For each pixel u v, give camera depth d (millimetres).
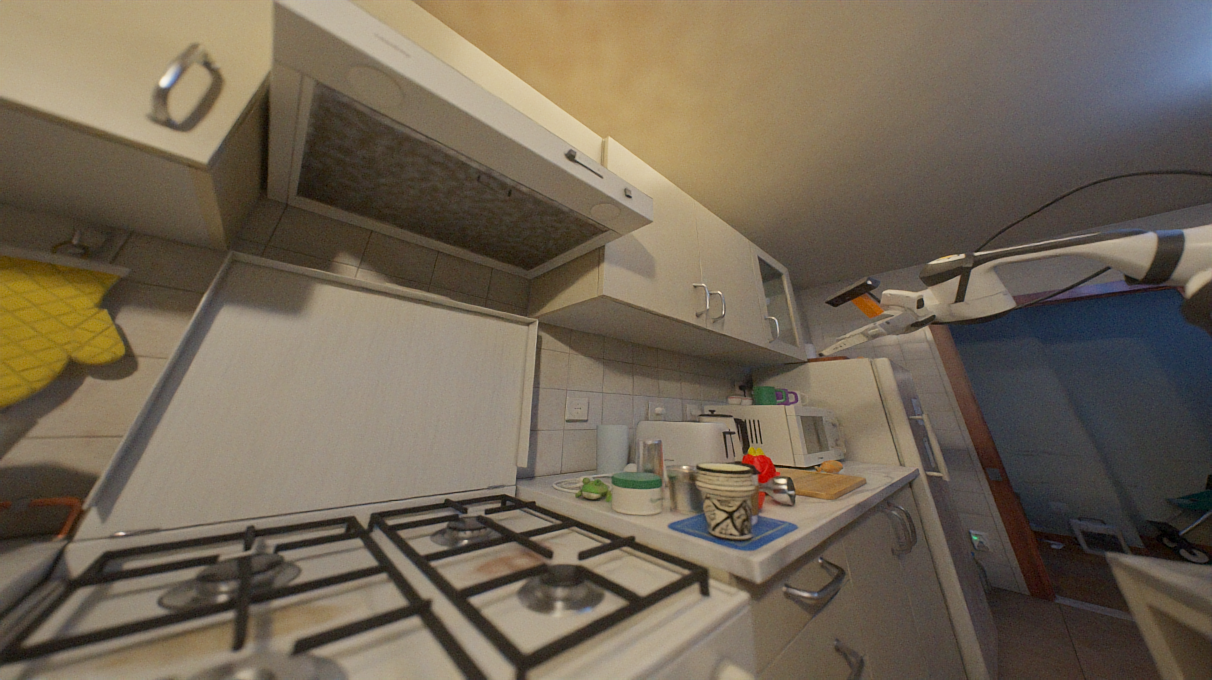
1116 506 2485
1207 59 1070
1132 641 1423
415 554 429
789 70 1135
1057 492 2678
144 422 474
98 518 427
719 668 330
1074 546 2521
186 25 409
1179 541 2299
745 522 470
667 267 1000
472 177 603
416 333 756
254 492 520
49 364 444
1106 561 2257
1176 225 1803
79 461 466
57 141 358
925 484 1251
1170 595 315
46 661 276
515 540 484
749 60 1107
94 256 521
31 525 431
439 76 452
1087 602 1728
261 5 469
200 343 534
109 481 440
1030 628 1496
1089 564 2201
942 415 2207
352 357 662
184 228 529
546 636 322
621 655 299
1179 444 2639
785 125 1349
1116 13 957
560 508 670
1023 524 1862
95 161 386
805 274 2739
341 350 654
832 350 693
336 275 656
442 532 580
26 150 372
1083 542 2417
